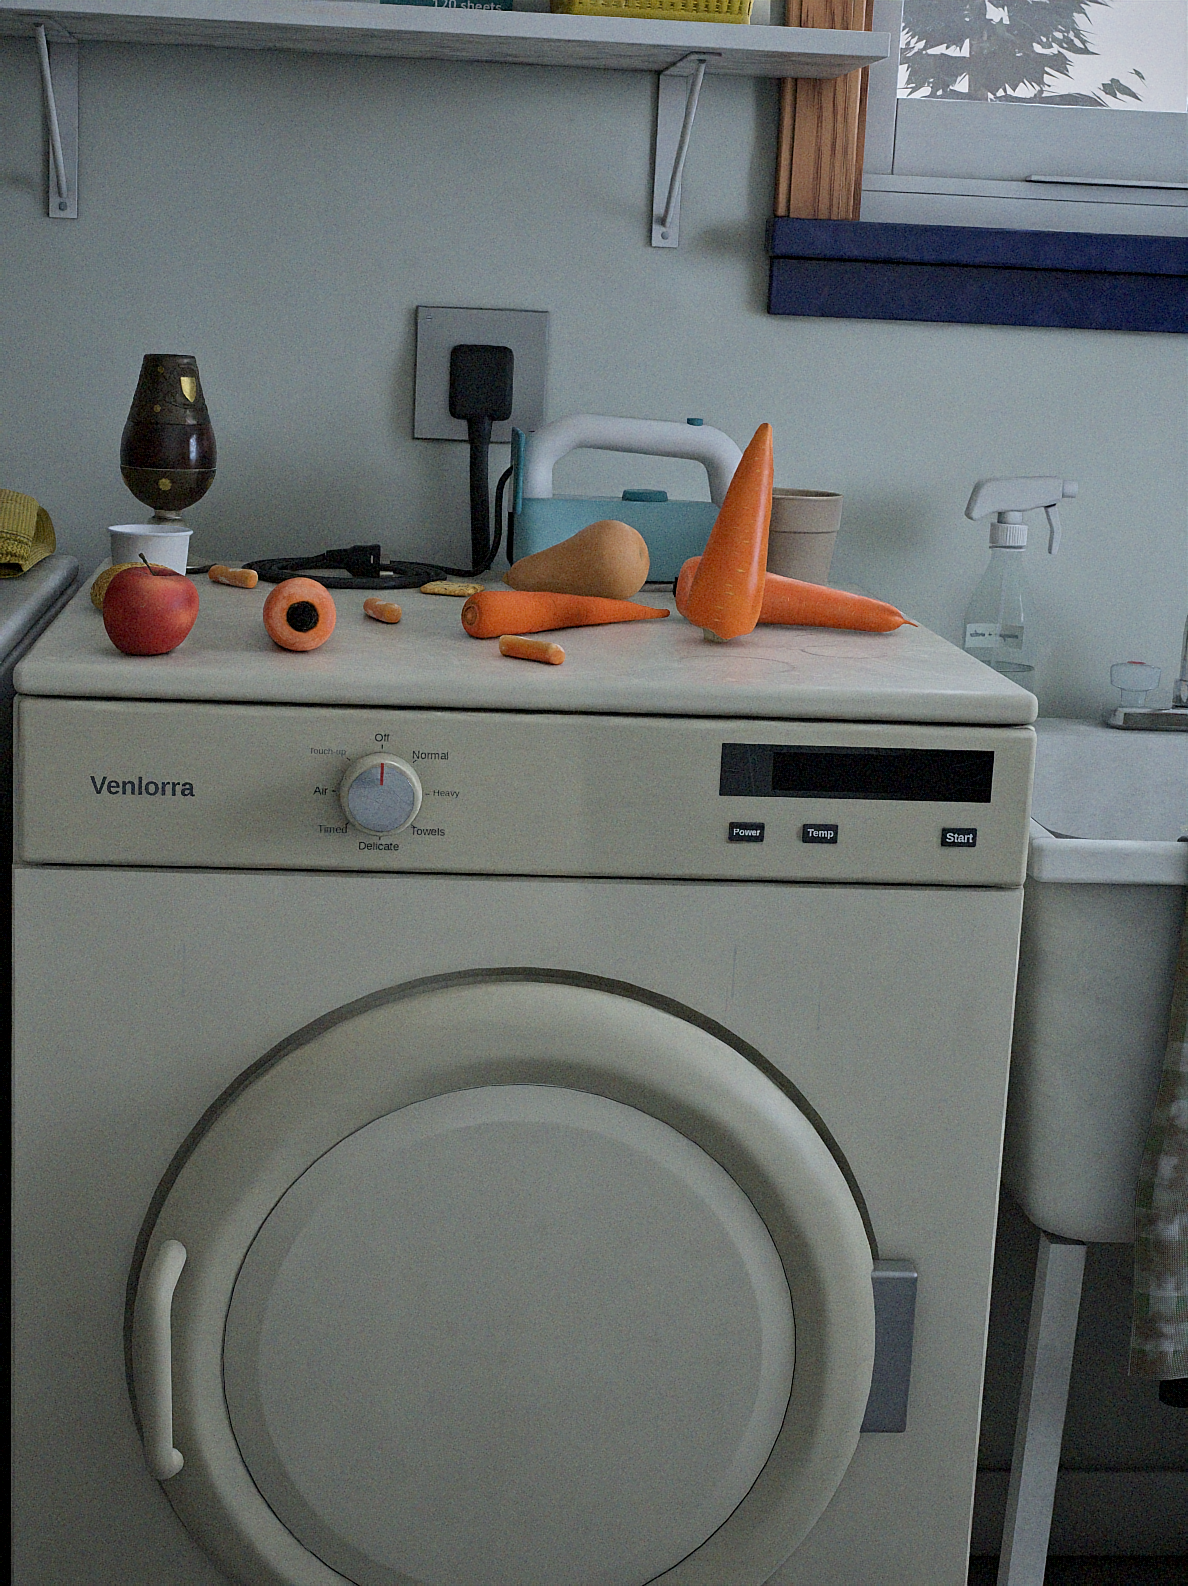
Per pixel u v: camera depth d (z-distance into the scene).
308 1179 1.694
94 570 2.300
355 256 2.265
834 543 2.138
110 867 1.684
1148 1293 1.896
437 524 2.319
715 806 1.706
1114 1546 2.575
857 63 2.083
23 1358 1.745
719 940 1.729
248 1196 1.686
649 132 2.265
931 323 2.322
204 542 2.304
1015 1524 1.988
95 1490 1.769
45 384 2.263
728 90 2.264
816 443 2.335
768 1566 1.779
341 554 2.176
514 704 1.683
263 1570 1.741
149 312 2.259
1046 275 2.308
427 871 1.700
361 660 1.724
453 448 2.306
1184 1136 1.872
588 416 2.185
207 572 2.170
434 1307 1.715
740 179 2.281
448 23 1.982
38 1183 1.721
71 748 1.660
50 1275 1.735
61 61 2.206
